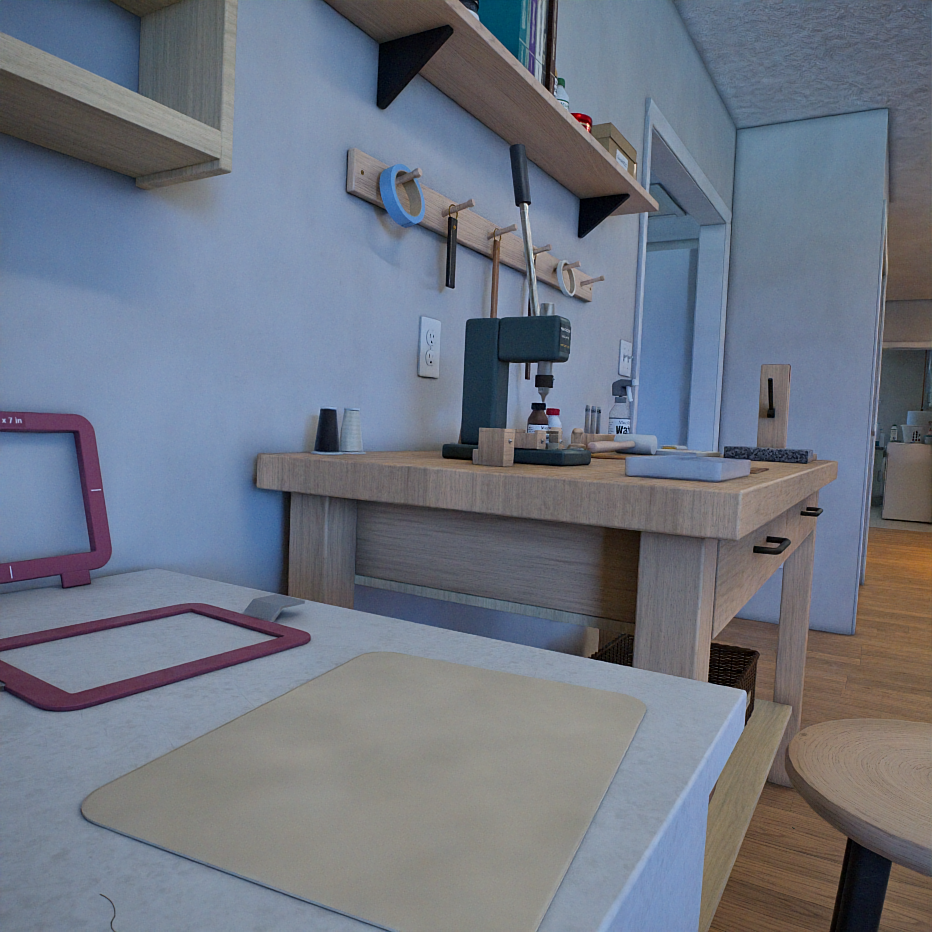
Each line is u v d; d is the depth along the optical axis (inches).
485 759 16.47
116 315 34.22
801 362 145.46
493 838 13.28
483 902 11.45
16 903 10.93
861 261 139.48
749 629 144.14
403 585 41.23
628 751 17.34
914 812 24.43
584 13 78.90
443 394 59.51
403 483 35.75
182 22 32.51
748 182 149.35
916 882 62.06
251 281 41.22
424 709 19.23
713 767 17.94
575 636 89.21
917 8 104.24
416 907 11.26
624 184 75.46
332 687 20.52
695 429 150.45
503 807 14.40
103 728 17.27
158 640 24.22
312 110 44.38
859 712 101.67
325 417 42.34
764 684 112.04
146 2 32.70
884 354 451.98
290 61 42.52
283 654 23.41
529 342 42.28
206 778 15.00
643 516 29.79
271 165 41.86
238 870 11.97
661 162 114.67
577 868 12.57
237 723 17.79
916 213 198.20
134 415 35.43
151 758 15.89
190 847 12.55
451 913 11.15
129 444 35.30
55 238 31.45
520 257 67.98
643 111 98.08
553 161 69.89
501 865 12.46
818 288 143.45
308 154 44.36
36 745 16.20
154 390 36.29
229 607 28.85
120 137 29.34
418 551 40.64
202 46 31.89
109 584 31.70
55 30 30.71
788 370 75.98
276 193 42.36
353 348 49.34
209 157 31.32
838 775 26.97
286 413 44.33
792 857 65.44
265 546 43.58
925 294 303.90
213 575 40.32
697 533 28.72
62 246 31.75
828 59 120.20
